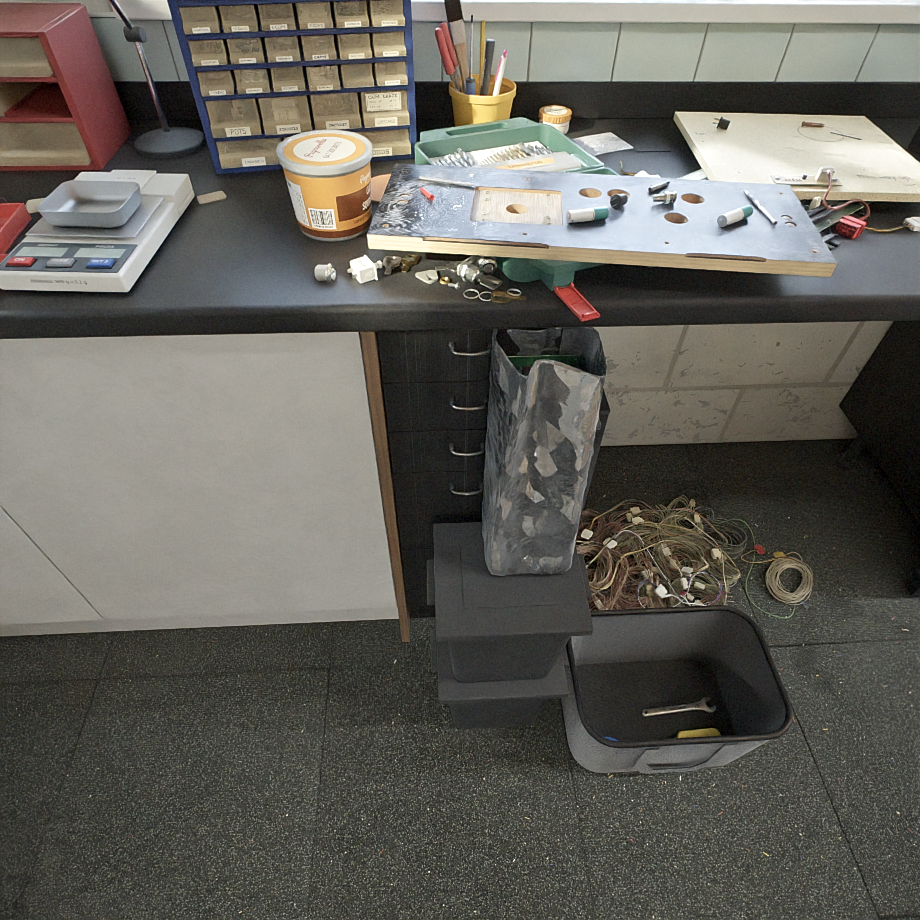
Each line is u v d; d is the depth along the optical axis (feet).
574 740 3.824
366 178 2.516
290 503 3.262
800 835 3.741
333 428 2.858
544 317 2.377
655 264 2.291
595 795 3.870
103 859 3.597
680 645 4.302
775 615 4.740
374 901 3.484
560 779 3.929
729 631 4.092
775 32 3.380
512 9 3.183
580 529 5.208
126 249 2.362
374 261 2.517
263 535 3.467
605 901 3.502
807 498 5.534
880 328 5.028
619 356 5.093
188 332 2.334
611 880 3.570
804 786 3.926
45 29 2.642
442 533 3.233
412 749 4.036
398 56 2.856
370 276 2.400
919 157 3.341
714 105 3.626
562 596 2.993
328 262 2.505
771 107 3.653
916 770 4.002
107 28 3.192
